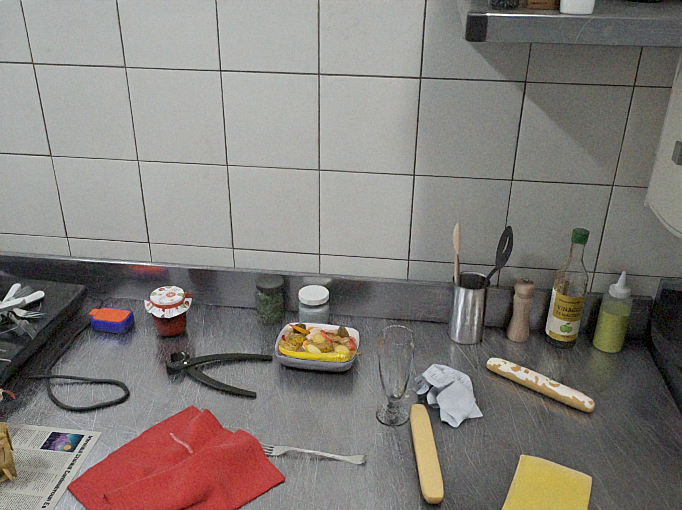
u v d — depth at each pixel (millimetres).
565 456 1137
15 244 1580
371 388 1296
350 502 1043
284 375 1330
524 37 853
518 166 1340
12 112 1426
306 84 1319
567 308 1372
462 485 1077
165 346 1415
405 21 1242
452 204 1395
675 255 1385
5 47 1362
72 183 1486
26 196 1516
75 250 1566
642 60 1221
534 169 1339
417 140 1343
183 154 1420
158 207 1486
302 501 1044
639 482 1086
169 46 1319
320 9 1251
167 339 1438
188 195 1463
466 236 1425
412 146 1349
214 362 1366
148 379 1314
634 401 1269
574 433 1188
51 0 1306
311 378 1322
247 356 1371
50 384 1297
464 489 1069
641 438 1179
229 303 1555
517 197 1370
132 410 1232
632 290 1433
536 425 1206
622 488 1075
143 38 1318
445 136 1331
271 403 1253
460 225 1415
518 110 1290
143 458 1117
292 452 1139
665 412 1241
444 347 1422
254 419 1213
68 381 1306
